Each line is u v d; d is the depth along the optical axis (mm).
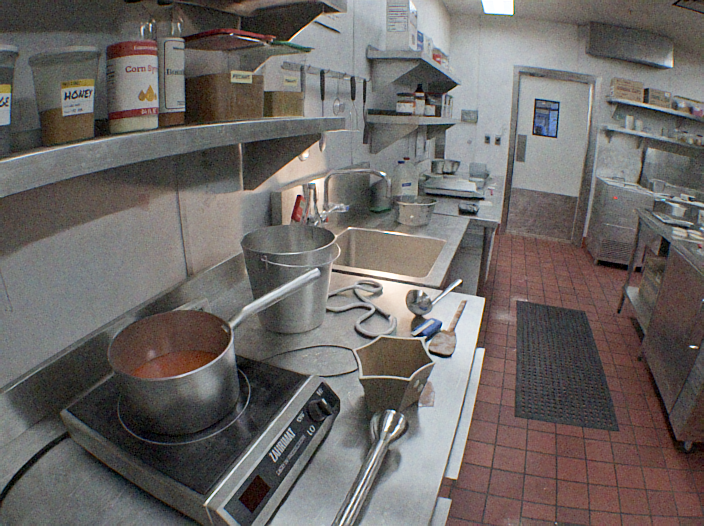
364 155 2230
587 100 4108
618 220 3784
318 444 637
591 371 2284
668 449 1581
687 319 1659
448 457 628
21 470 493
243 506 462
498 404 2066
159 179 913
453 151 4884
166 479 467
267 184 1379
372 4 1965
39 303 644
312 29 1446
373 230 1829
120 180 800
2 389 548
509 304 3195
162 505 505
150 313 913
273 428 580
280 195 1374
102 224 774
